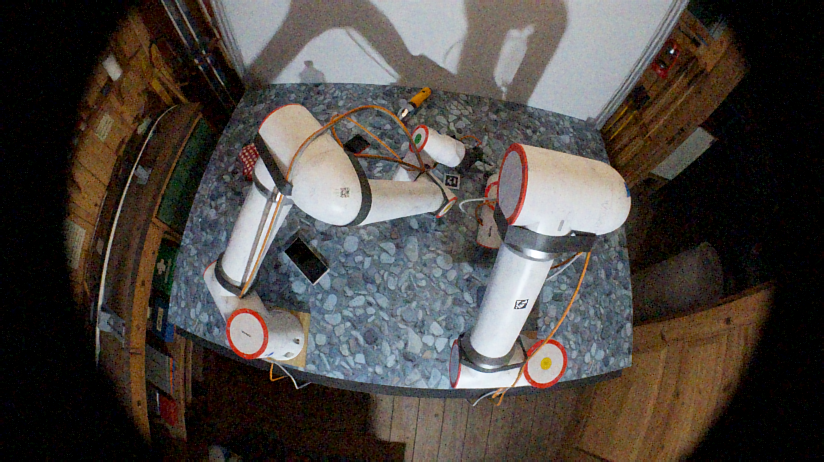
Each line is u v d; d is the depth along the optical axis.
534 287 0.414
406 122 1.040
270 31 0.824
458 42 0.896
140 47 0.696
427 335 0.751
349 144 0.967
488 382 0.524
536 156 0.339
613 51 0.776
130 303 0.593
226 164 0.909
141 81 0.818
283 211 0.485
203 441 0.921
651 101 1.220
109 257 0.618
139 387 0.517
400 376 0.697
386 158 0.594
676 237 1.901
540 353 0.540
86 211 0.574
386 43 0.919
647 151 1.286
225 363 1.259
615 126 1.640
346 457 1.109
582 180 0.332
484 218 0.746
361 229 0.859
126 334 0.528
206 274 0.543
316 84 1.098
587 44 0.788
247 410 1.157
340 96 1.074
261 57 0.940
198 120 1.041
